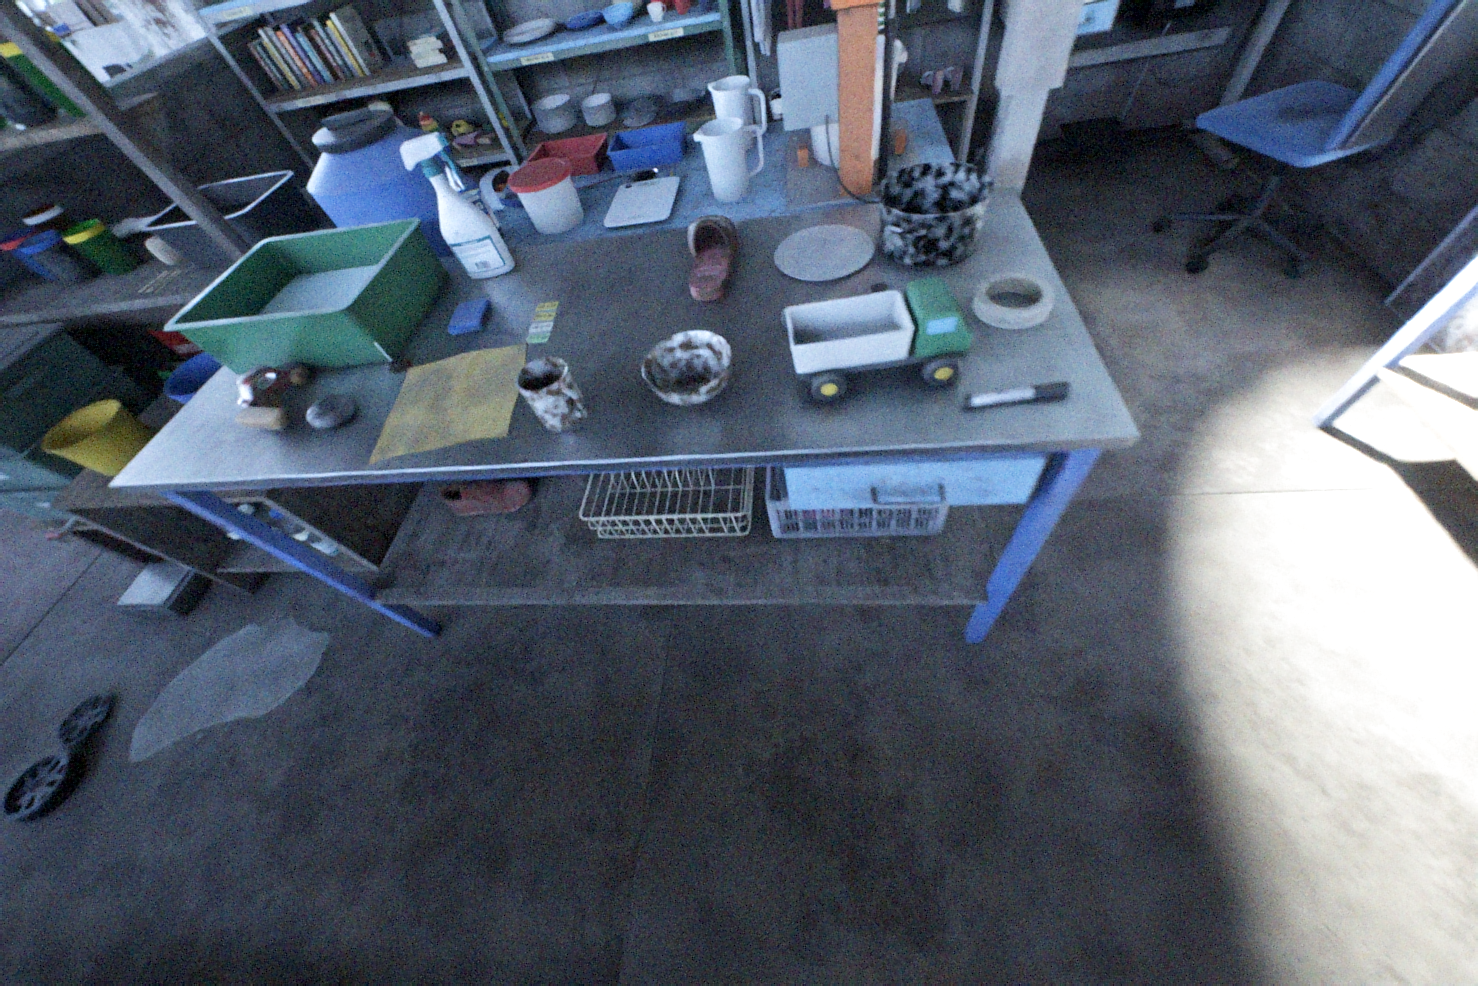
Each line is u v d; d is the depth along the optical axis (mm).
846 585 1194
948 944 1016
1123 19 2400
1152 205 2328
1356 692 1153
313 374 1030
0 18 981
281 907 1233
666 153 1458
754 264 1016
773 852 1147
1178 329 1868
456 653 1556
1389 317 1751
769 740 1281
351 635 1651
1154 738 1161
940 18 2439
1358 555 1321
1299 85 1849
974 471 754
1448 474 1407
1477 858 973
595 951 1094
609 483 1490
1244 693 1184
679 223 1265
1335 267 1927
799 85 1031
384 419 909
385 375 989
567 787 1290
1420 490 1393
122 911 1282
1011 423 691
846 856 1123
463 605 1652
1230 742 1135
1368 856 997
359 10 2556
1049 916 1017
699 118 2479
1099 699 1222
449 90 2808
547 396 754
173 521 1597
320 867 1271
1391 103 1450
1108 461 1594
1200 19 2383
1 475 1461
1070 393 705
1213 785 1096
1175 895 1007
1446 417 1250
